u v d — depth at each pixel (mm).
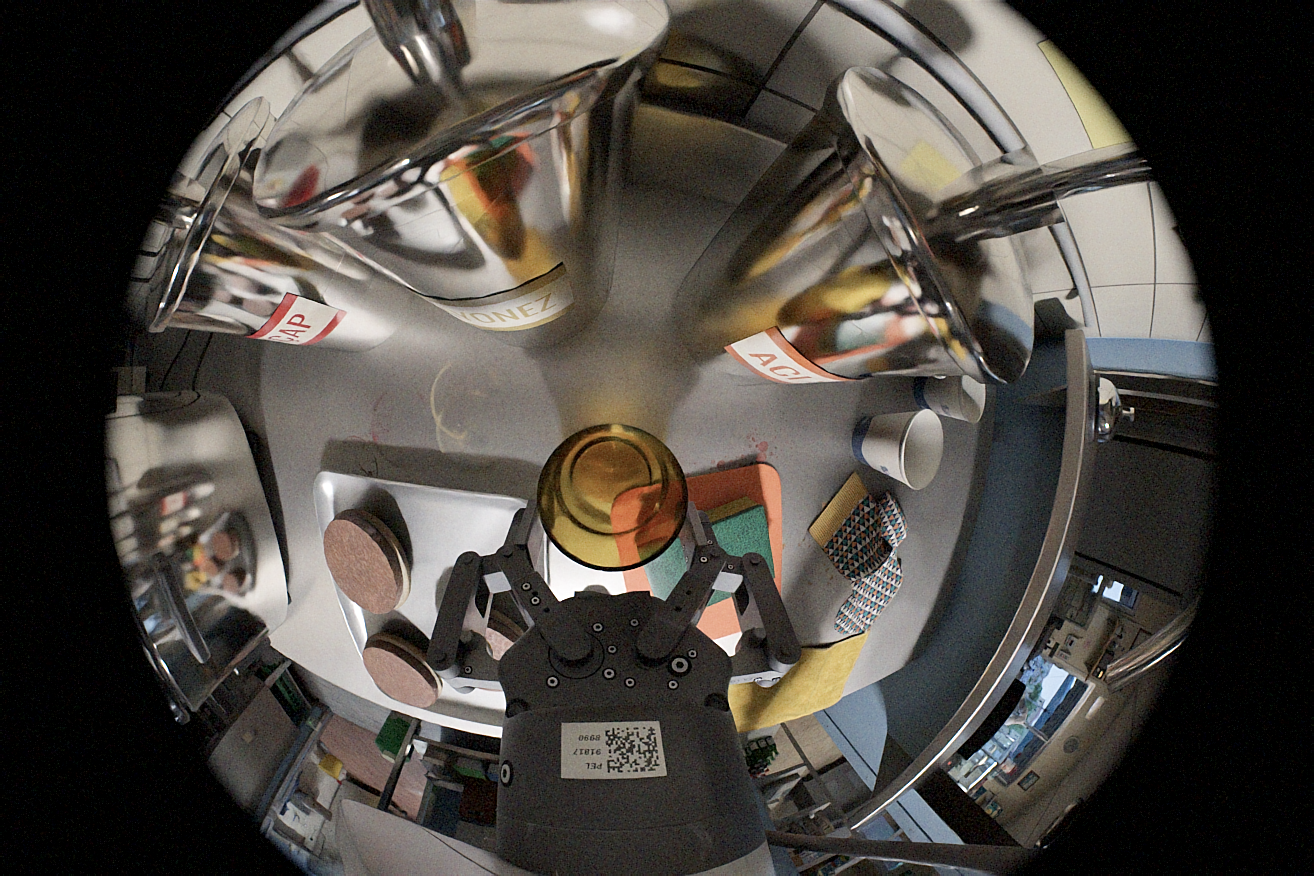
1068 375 141
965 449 333
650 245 219
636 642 90
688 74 99
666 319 230
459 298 91
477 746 1174
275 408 156
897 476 221
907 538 322
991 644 276
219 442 88
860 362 98
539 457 225
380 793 1007
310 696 846
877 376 107
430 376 199
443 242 53
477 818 634
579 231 85
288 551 173
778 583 280
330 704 905
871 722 467
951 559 365
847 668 336
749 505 236
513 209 54
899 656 377
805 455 269
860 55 52
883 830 1996
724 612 273
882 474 294
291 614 174
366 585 170
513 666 81
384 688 179
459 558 116
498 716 236
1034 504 267
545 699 73
